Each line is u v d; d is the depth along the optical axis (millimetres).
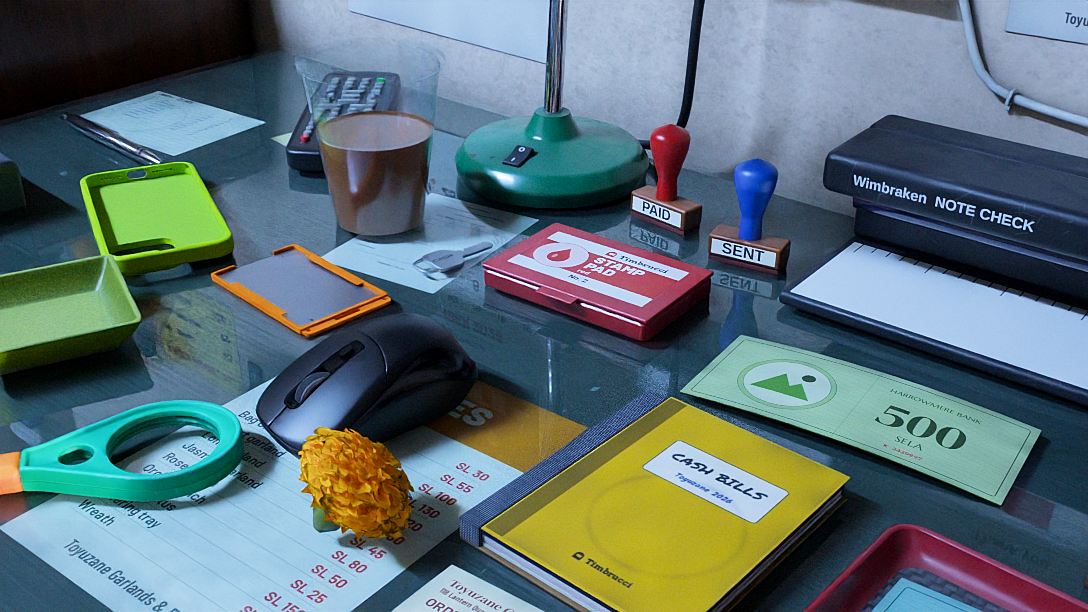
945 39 701
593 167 765
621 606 421
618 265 658
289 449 509
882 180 617
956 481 504
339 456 450
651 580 433
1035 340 597
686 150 715
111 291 628
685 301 634
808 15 752
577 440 513
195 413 532
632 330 611
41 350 569
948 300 634
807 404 553
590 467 494
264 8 1106
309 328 617
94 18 993
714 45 805
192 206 752
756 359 592
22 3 940
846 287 646
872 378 573
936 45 706
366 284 659
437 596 439
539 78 918
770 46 778
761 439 514
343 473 444
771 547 450
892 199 618
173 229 719
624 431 518
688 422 525
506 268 654
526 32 908
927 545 454
